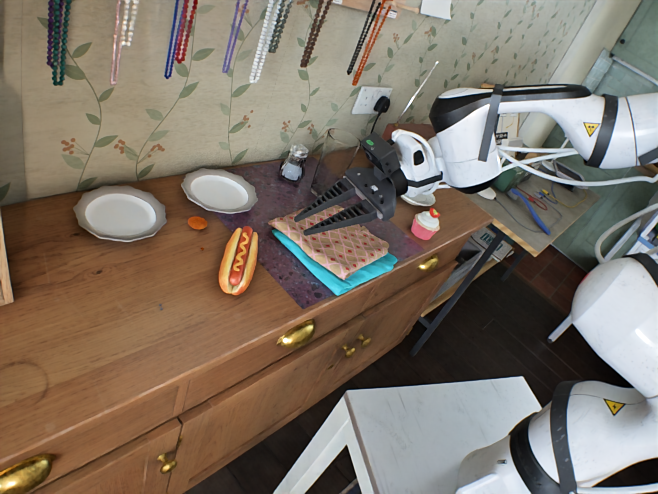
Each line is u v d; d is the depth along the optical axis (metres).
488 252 1.539
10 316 0.543
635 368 0.385
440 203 1.284
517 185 1.760
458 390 0.719
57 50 0.536
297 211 0.968
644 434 0.389
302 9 0.866
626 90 3.138
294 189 1.049
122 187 0.803
